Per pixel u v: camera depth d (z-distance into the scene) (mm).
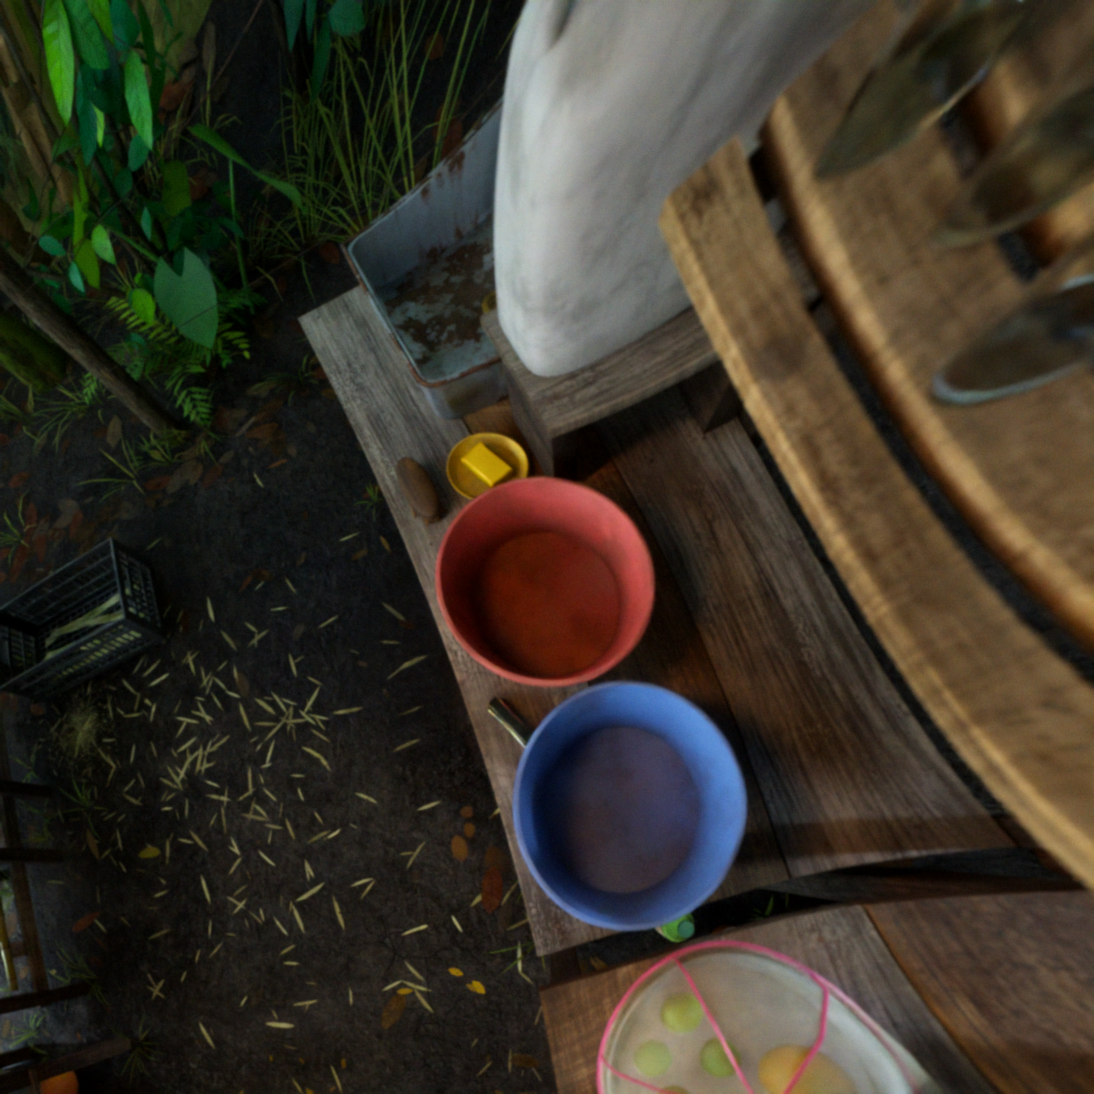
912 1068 531
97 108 1261
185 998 1921
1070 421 364
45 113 1602
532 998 1458
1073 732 347
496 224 598
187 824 1963
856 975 548
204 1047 1878
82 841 2154
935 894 540
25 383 2346
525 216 527
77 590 2136
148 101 1242
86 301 2298
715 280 444
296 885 1783
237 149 1949
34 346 2188
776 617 712
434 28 1648
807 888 881
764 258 433
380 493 1744
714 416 732
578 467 853
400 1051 1604
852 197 418
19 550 2451
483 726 914
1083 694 348
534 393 717
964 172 523
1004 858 1056
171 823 1991
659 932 1235
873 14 432
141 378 2175
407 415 996
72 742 2211
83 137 1278
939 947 528
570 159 477
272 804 1836
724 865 636
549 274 559
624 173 493
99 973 2082
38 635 2324
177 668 2026
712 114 486
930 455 387
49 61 1254
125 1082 2005
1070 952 505
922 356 390
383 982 1644
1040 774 349
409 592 1688
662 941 1315
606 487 831
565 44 465
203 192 2015
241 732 1901
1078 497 358
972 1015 520
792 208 438
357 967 1682
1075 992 504
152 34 1134
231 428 2010
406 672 1680
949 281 392
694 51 451
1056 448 364
